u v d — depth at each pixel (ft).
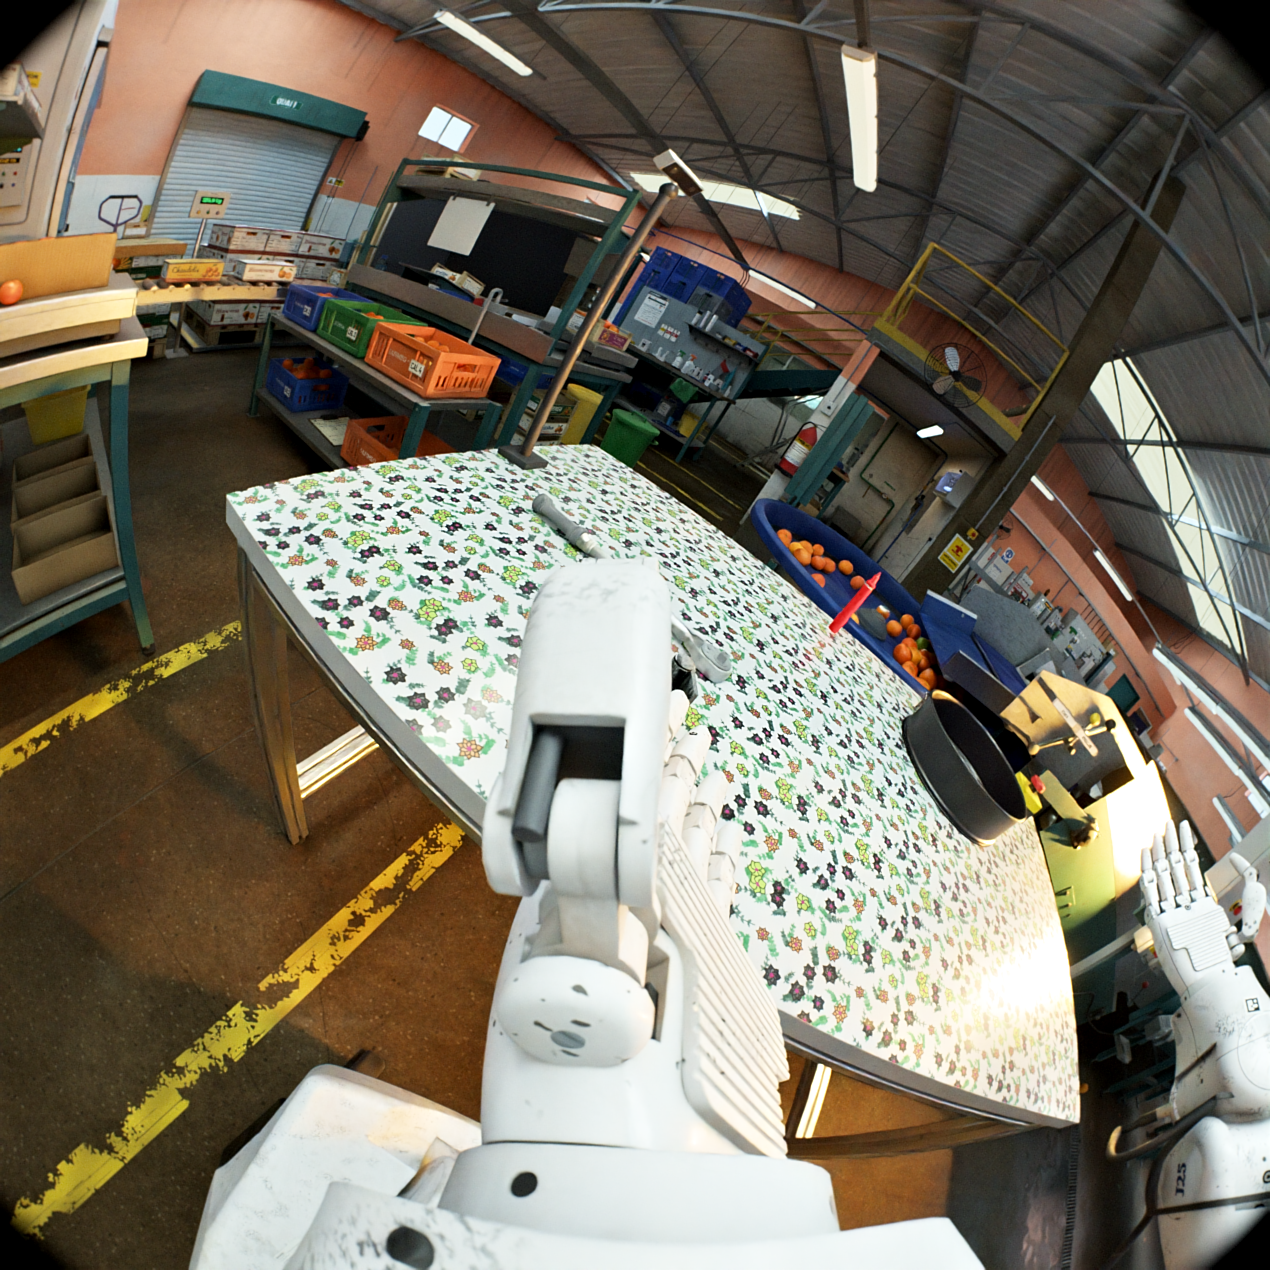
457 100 11.435
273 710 1.616
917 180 11.929
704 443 16.434
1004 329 21.459
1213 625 14.502
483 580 1.382
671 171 1.264
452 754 0.915
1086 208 6.131
